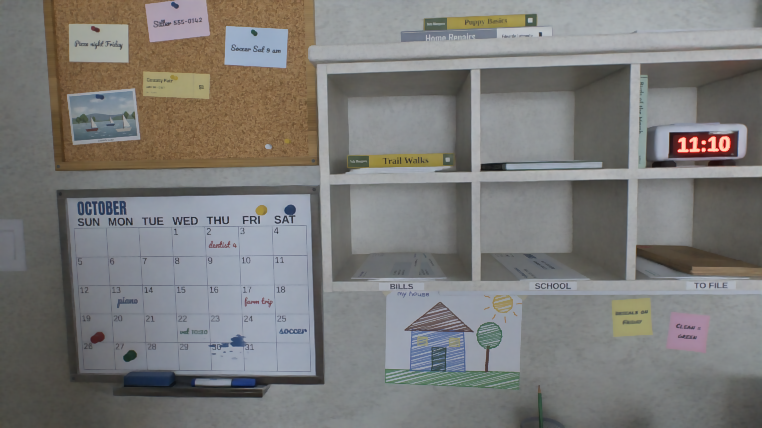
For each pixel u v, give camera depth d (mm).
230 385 1066
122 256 1091
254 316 1081
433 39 804
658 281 763
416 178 775
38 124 1092
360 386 1091
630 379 1048
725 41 713
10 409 1155
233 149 1054
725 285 756
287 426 1110
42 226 1111
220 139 1054
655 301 1031
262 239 1066
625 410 1054
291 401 1105
